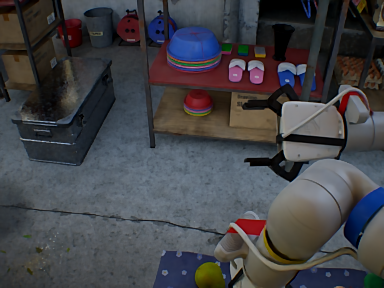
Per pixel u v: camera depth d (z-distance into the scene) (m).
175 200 2.062
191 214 1.985
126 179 2.188
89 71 2.501
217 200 2.061
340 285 0.853
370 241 0.304
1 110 2.759
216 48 2.125
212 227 1.917
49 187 2.132
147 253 1.794
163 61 2.238
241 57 2.279
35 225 1.914
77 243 1.832
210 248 1.817
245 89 2.006
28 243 1.822
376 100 2.314
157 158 2.329
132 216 1.974
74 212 1.990
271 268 0.439
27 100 2.233
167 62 2.209
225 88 2.025
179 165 2.280
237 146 2.416
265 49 2.371
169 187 2.139
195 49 2.052
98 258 1.767
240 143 2.439
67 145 2.161
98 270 1.715
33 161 2.306
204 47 2.061
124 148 2.404
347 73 2.418
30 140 2.184
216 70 2.149
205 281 0.812
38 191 2.106
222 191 2.113
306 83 1.793
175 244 1.836
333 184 0.347
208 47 2.073
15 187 2.128
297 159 0.586
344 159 2.312
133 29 3.474
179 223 1.938
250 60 2.249
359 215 0.326
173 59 2.114
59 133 2.115
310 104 0.593
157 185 2.151
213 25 3.522
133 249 1.811
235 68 2.130
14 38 2.527
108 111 2.709
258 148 2.400
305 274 0.881
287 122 0.587
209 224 1.932
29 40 2.530
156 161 2.308
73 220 1.947
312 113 0.590
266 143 2.233
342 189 0.347
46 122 2.059
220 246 0.487
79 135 2.216
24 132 2.154
